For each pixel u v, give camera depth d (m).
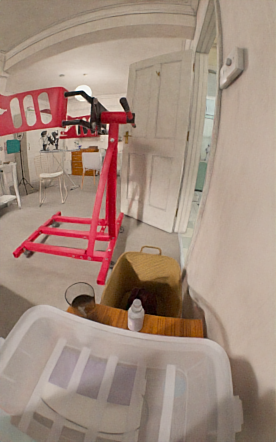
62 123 0.626
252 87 0.220
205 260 0.530
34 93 0.477
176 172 1.414
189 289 0.668
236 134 0.344
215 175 0.528
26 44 0.769
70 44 0.948
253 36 0.132
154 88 1.203
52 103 0.538
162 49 1.442
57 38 0.805
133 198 1.877
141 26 0.771
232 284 0.300
